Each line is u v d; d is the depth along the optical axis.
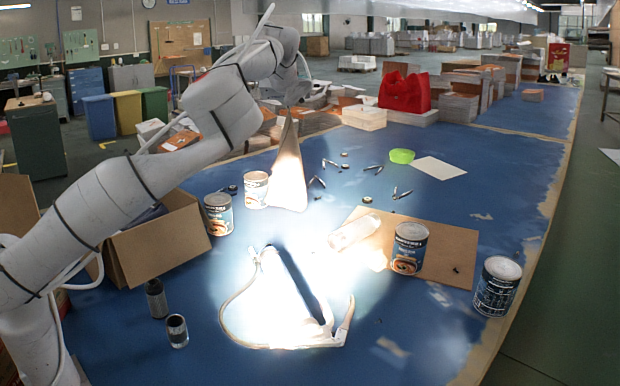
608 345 0.883
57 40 6.319
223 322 0.605
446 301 0.635
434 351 0.513
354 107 2.156
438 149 1.585
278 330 0.631
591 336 0.956
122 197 0.408
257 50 0.531
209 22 8.187
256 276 0.764
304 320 0.588
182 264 0.879
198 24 8.031
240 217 1.126
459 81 2.001
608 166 2.437
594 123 3.744
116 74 6.699
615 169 2.348
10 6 5.627
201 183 1.419
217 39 8.516
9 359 0.458
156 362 0.554
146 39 7.443
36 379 0.404
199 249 0.874
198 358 0.566
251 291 0.761
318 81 2.809
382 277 0.758
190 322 0.665
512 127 1.797
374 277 0.763
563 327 1.055
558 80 3.175
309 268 0.831
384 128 2.025
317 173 1.447
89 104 4.561
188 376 0.524
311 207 1.158
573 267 1.388
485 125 1.895
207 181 1.437
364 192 1.229
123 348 0.585
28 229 0.658
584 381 0.788
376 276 0.765
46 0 6.064
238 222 1.094
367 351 0.547
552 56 4.224
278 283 0.715
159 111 5.226
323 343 0.552
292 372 0.522
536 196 0.992
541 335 1.058
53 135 3.255
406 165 1.436
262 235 1.008
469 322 0.560
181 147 2.060
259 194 1.170
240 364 0.550
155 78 7.703
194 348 0.592
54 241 0.383
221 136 0.455
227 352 0.580
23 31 5.896
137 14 7.233
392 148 1.668
